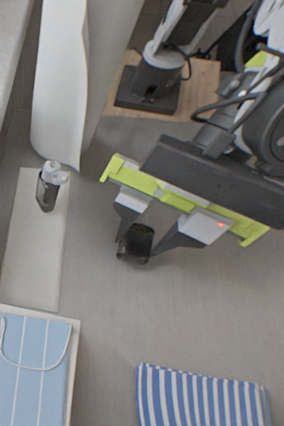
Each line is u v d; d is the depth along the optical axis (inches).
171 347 11.70
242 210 7.41
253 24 53.51
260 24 7.23
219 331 11.84
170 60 18.63
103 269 13.25
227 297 12.39
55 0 9.23
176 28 16.65
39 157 16.23
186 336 11.84
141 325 12.12
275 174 6.87
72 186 15.27
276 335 11.65
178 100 21.67
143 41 72.86
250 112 6.30
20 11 14.74
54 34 9.96
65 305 12.66
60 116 12.81
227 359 11.39
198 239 10.78
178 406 10.55
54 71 11.02
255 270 12.80
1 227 14.49
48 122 13.69
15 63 13.70
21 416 8.08
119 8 9.02
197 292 12.55
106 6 8.91
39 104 13.29
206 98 21.58
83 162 15.89
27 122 17.42
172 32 16.89
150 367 11.35
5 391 8.36
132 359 11.60
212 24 74.02
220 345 11.62
